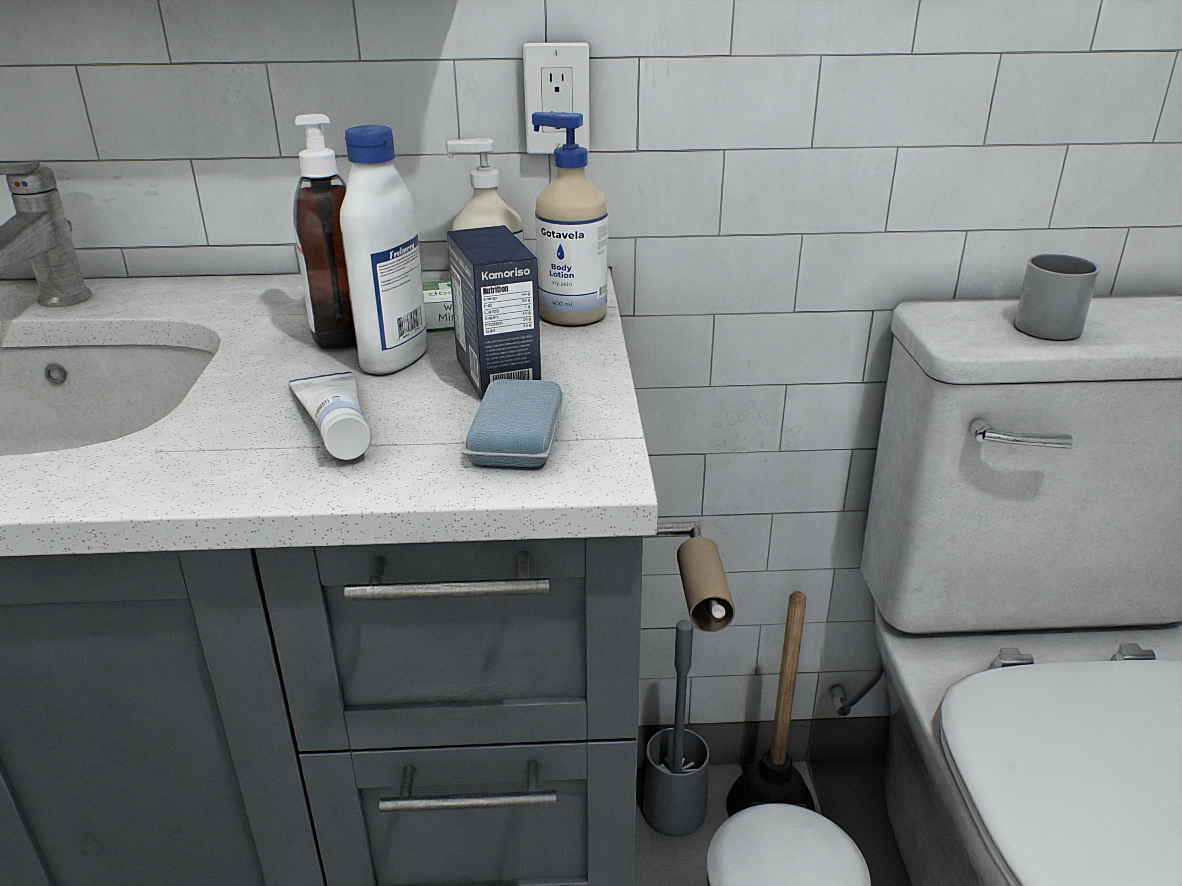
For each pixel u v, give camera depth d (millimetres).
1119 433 1094
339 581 751
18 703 807
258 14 1006
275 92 1045
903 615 1221
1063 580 1199
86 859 906
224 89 1041
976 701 1083
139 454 771
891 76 1067
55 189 1020
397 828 905
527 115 1051
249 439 792
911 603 1208
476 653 804
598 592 768
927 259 1174
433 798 820
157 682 803
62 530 692
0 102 1036
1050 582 1199
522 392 796
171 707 818
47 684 799
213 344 1008
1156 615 1235
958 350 1046
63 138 1058
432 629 789
